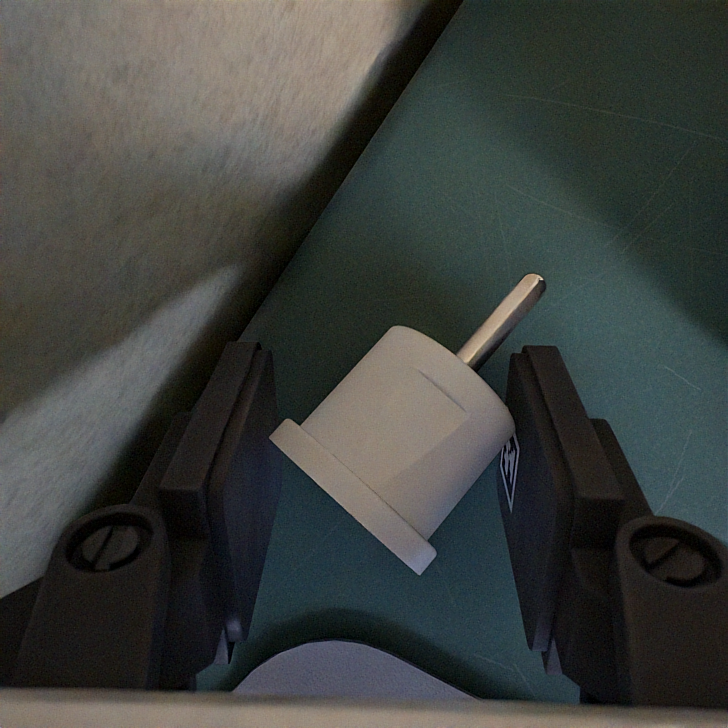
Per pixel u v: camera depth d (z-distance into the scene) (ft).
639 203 0.469
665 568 0.236
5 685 0.212
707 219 0.466
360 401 0.319
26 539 0.434
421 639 0.417
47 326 0.324
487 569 0.425
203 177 0.384
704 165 0.474
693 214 0.467
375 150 0.482
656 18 0.496
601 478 0.259
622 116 0.482
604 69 0.489
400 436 0.310
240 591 0.298
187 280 0.441
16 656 0.221
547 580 0.278
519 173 0.474
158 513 0.281
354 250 0.465
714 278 0.458
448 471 0.314
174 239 0.393
